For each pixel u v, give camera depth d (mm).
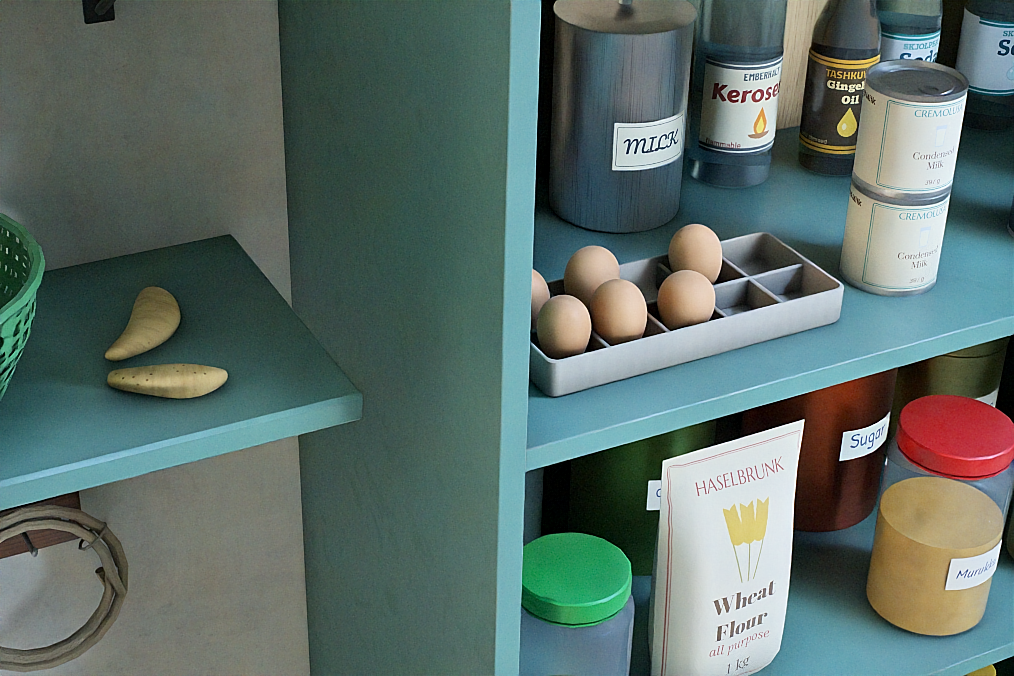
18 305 1050
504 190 992
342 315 1302
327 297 1326
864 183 1264
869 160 1253
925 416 1441
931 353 1243
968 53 1544
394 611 1346
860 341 1229
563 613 1249
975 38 1532
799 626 1492
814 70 1439
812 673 1439
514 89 960
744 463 1338
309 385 1149
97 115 1260
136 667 1522
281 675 1609
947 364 1632
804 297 1223
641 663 1446
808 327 1238
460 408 1127
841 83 1428
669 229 1380
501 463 1088
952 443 1405
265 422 1115
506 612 1155
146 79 1265
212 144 1315
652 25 1292
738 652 1400
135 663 1519
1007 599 1530
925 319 1260
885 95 1222
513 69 953
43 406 1119
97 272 1282
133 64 1254
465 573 1186
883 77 1249
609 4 1323
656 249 1349
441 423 1164
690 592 1350
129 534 1451
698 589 1348
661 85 1312
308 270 1354
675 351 1185
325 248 1304
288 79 1296
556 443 1108
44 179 1263
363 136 1179
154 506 1449
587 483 1528
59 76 1232
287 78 1298
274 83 1316
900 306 1276
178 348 1188
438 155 1068
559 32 1321
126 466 1080
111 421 1105
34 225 1277
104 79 1249
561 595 1254
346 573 1440
